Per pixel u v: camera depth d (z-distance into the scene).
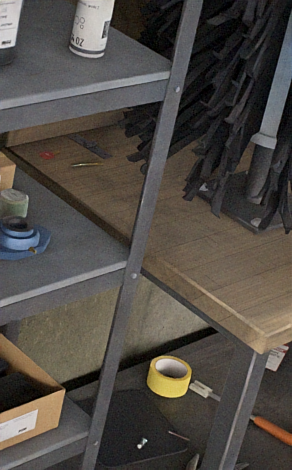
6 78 1.736
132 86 1.842
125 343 3.048
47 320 2.781
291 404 3.012
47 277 1.954
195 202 2.324
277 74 2.168
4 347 2.276
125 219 2.212
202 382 3.018
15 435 2.134
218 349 3.157
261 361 2.066
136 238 2.030
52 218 2.120
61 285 1.958
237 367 2.076
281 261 2.195
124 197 2.284
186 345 3.255
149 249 2.137
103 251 2.059
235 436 2.136
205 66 2.119
